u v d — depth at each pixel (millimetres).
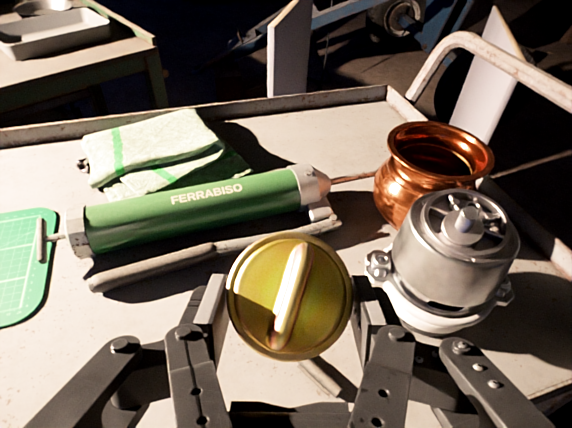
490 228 321
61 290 403
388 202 441
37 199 505
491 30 1109
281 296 147
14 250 437
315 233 455
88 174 546
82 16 985
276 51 987
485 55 568
